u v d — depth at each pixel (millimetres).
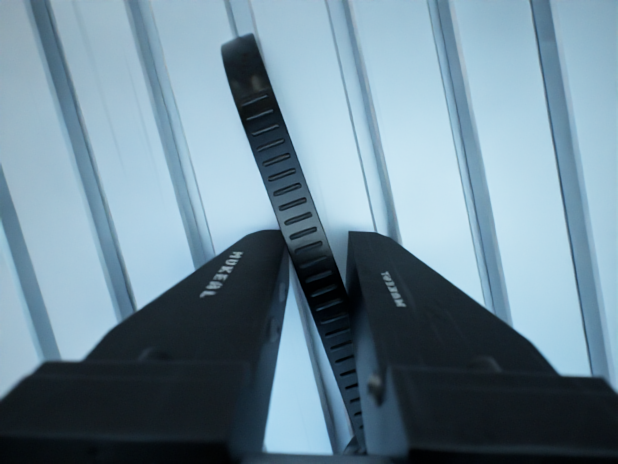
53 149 134
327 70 130
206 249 149
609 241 135
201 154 134
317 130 132
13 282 139
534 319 138
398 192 134
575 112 131
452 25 130
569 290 137
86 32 130
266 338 70
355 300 94
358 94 142
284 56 130
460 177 134
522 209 134
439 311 75
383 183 140
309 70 130
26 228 137
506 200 134
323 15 128
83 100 132
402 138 132
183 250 137
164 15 129
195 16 129
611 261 136
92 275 139
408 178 134
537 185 133
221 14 129
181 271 138
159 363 51
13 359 142
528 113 131
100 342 64
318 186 134
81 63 131
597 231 135
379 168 141
